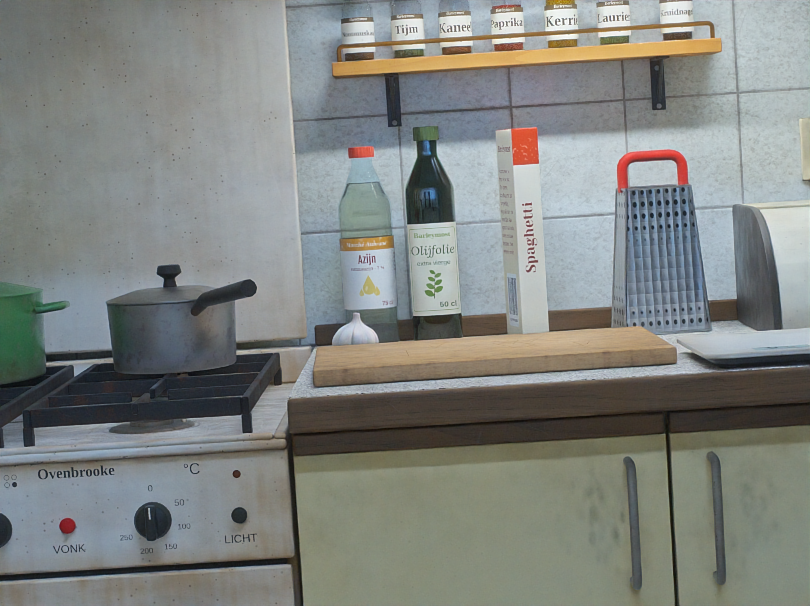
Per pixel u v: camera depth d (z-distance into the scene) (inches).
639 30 107.77
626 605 86.87
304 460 86.58
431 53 107.98
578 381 85.52
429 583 86.90
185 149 106.40
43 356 101.69
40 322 101.29
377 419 85.59
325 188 108.55
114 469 86.50
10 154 106.52
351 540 86.80
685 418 86.23
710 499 86.51
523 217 102.68
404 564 86.85
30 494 86.61
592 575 86.80
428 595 86.94
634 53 104.50
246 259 106.78
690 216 103.01
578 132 108.19
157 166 106.48
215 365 99.91
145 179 106.54
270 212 106.59
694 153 108.20
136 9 105.91
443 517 86.69
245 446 86.17
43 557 86.80
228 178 106.49
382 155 108.39
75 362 106.95
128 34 106.01
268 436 86.13
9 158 106.54
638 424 86.27
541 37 107.85
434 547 86.79
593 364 89.26
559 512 86.62
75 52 106.10
